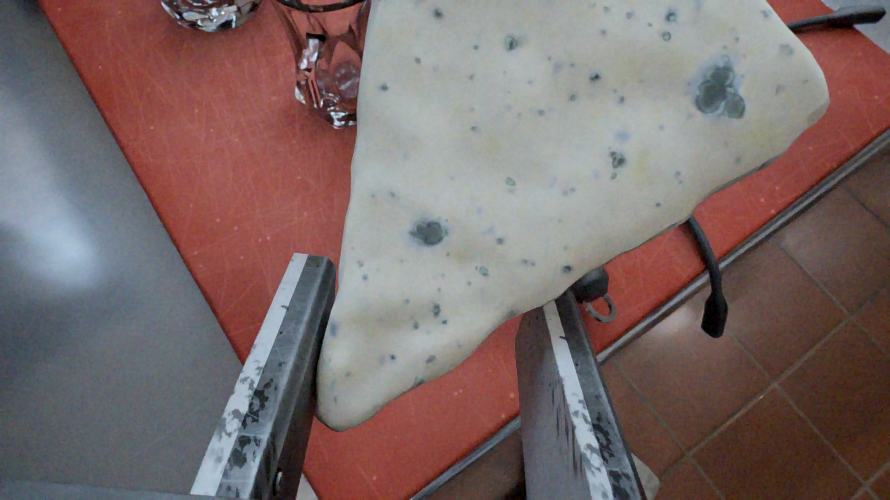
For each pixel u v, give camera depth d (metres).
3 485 0.054
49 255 0.364
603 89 0.091
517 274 0.094
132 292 0.355
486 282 0.095
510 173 0.093
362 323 0.096
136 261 0.364
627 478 0.077
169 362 0.339
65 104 0.410
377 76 0.093
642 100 0.091
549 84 0.090
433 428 0.285
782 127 0.090
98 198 0.381
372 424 0.285
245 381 0.082
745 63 0.088
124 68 0.369
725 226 0.335
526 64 0.091
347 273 0.097
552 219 0.093
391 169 0.094
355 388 0.098
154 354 0.340
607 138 0.091
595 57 0.090
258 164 0.343
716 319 0.332
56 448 0.318
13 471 0.313
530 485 0.103
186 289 0.357
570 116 0.092
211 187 0.336
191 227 0.325
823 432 1.130
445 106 0.093
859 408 1.150
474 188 0.093
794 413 1.143
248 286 0.312
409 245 0.095
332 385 0.098
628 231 0.093
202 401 0.330
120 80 0.365
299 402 0.087
